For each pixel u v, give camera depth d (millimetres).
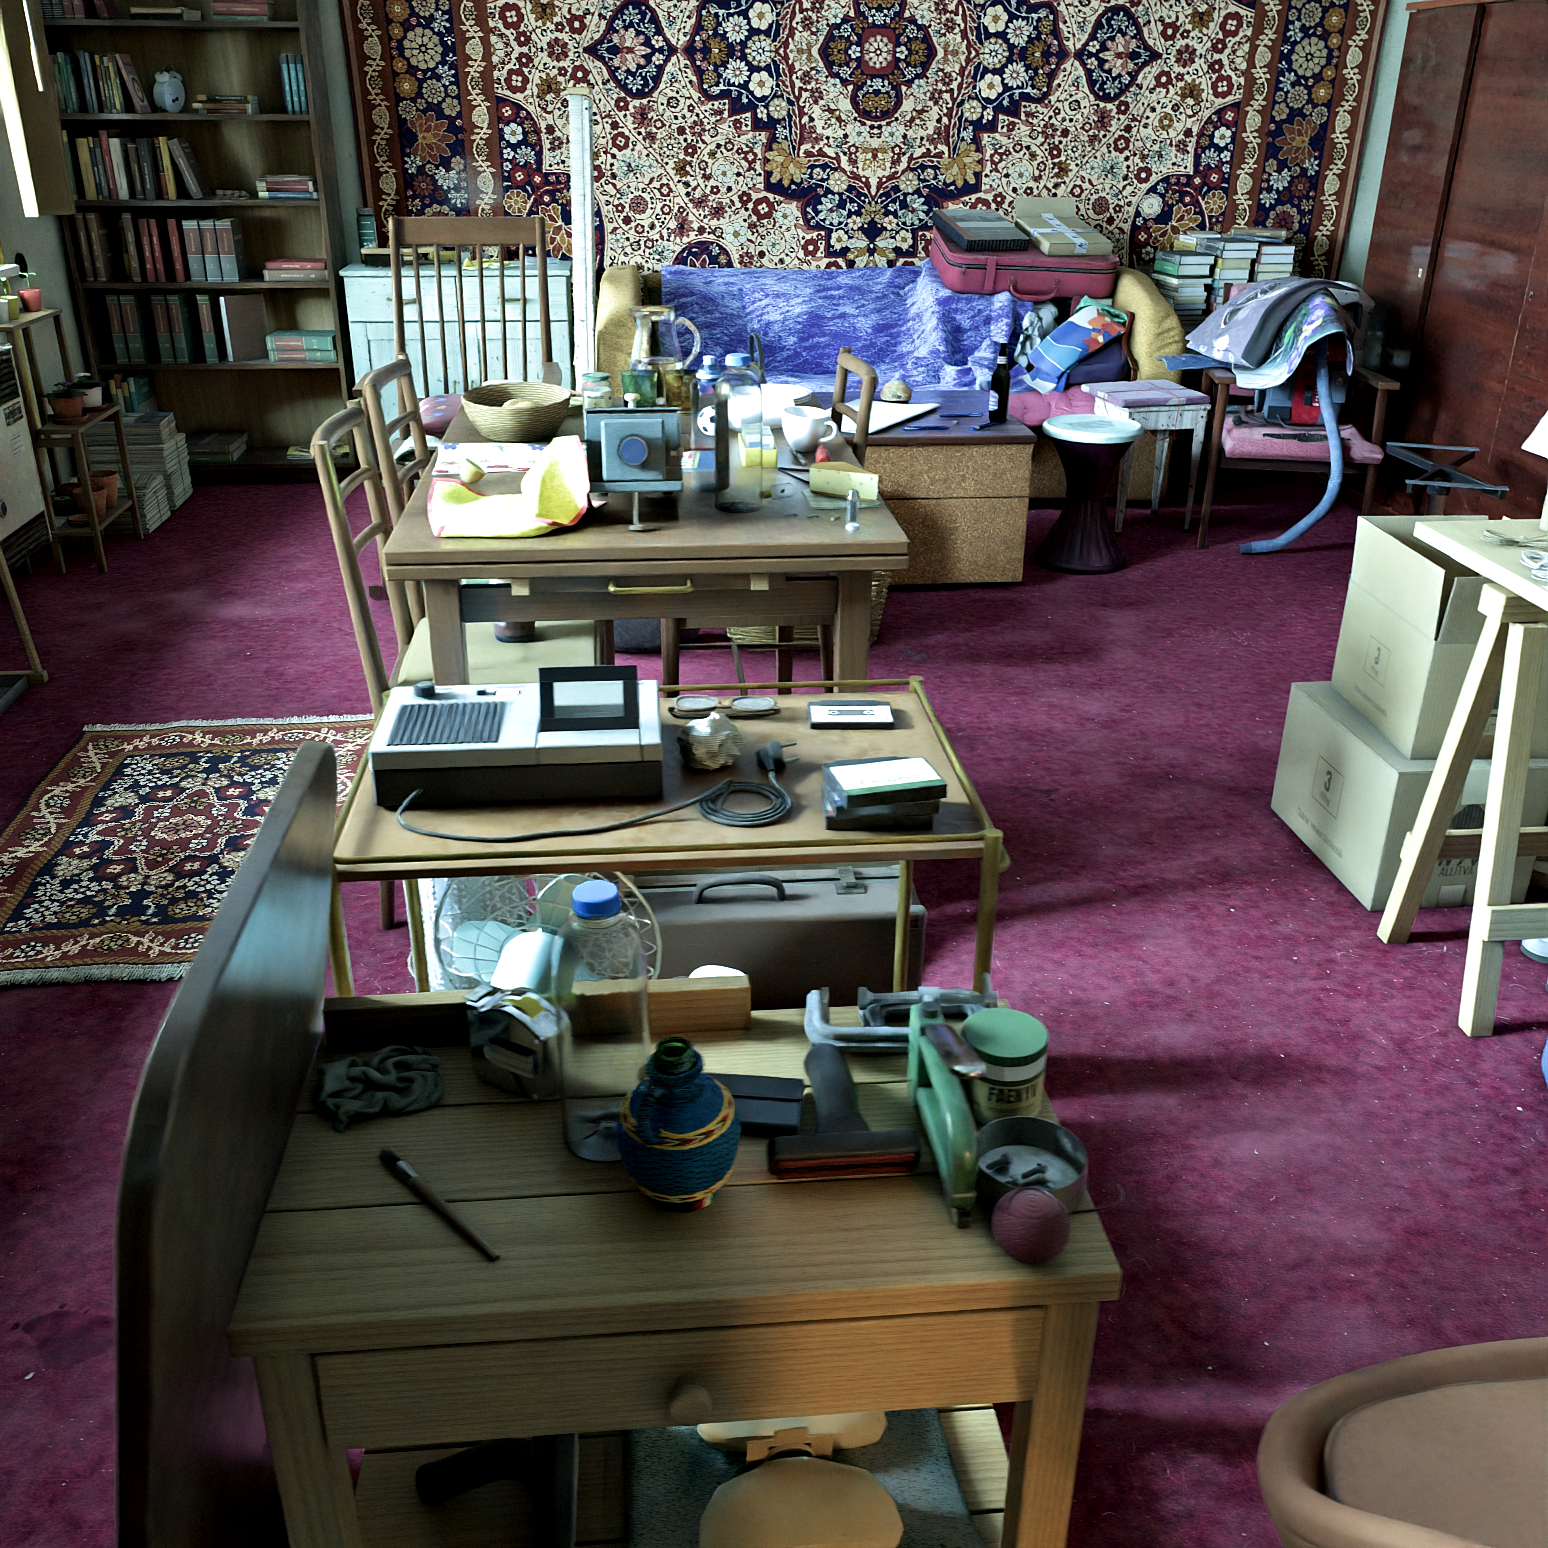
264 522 5090
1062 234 5334
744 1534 1308
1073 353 5093
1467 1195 1997
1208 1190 2002
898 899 1940
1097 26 5408
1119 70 5483
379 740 1495
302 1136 1257
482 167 5423
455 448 2667
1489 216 4464
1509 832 2243
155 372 5623
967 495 4301
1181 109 5568
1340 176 5729
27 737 3381
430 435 4107
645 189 5504
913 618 4196
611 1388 1118
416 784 1490
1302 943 2591
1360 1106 2172
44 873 2781
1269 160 5670
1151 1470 1593
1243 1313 1800
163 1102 797
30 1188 1991
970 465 4264
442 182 5431
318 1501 1152
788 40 5340
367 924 2630
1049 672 3808
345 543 2298
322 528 5025
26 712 3518
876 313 5341
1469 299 4585
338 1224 1159
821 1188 1201
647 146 5441
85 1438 1621
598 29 5269
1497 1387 1101
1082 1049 2298
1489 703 2300
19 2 4256
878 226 5638
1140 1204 1976
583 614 2282
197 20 5048
